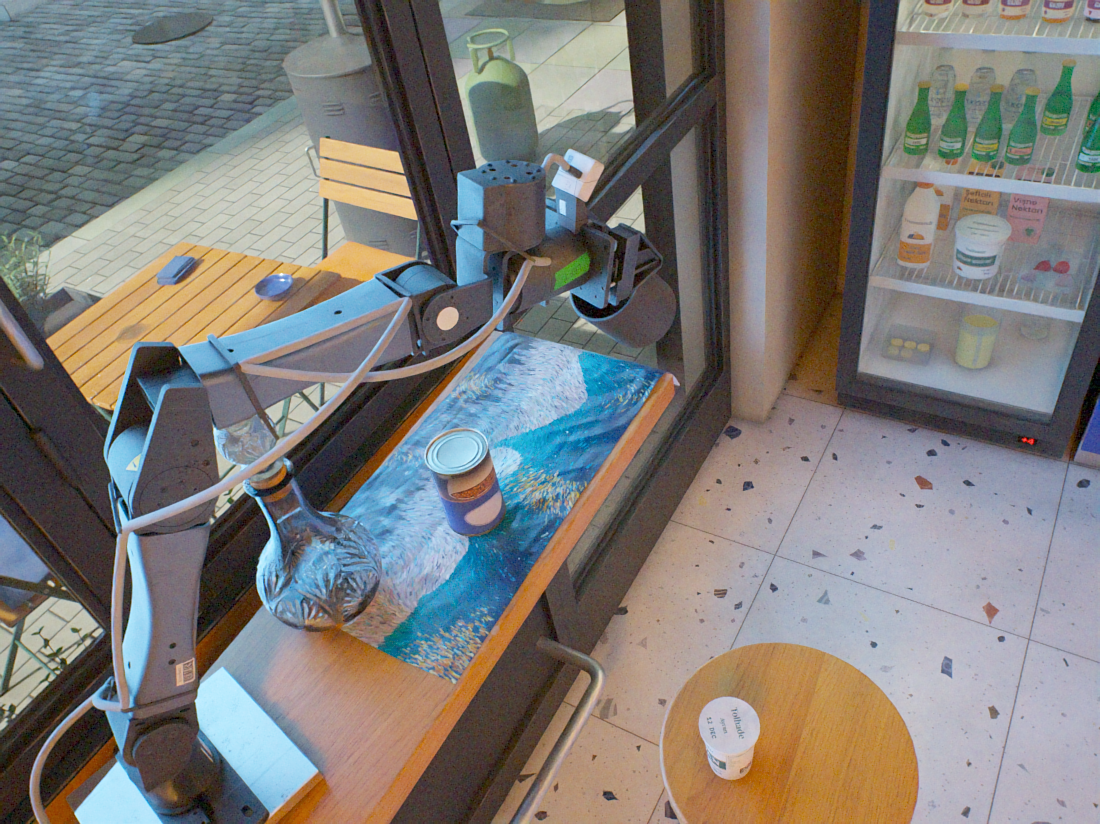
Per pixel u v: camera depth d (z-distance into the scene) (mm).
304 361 668
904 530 2253
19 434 768
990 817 1721
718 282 2279
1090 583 2063
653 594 2224
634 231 812
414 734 880
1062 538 2165
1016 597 2065
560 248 795
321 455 1113
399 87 1083
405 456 1183
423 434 1209
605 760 1923
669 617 2167
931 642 2013
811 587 2169
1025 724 1844
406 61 1068
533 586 1004
